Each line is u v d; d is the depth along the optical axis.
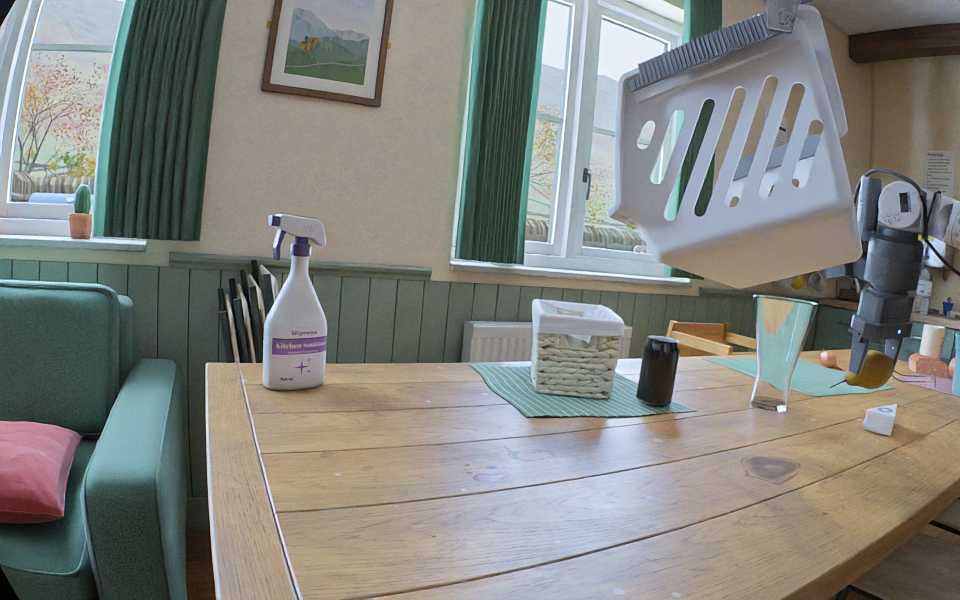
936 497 0.584
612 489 0.613
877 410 0.879
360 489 0.553
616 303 2.327
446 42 1.842
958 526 1.065
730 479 0.657
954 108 2.678
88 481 0.762
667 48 2.518
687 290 2.528
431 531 0.487
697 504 0.582
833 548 0.476
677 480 0.649
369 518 0.496
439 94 1.859
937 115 2.795
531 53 1.909
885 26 2.714
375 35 1.718
